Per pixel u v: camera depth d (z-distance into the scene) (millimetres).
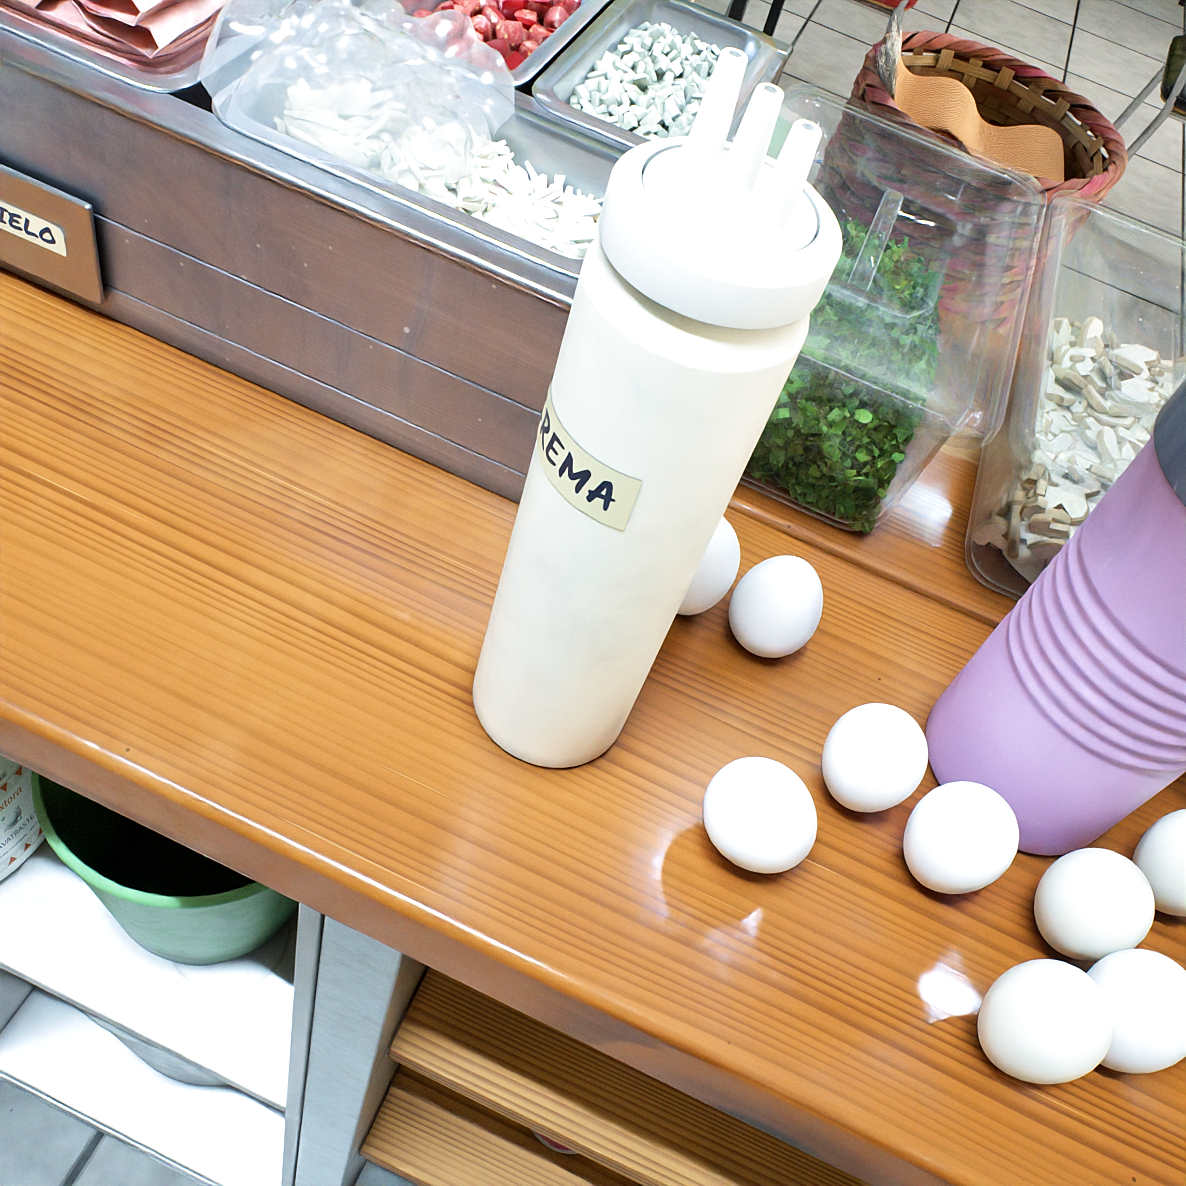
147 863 853
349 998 563
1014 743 452
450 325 489
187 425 536
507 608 412
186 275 528
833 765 457
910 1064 419
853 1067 414
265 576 492
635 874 443
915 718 524
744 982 425
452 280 472
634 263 287
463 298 477
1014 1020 396
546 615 391
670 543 355
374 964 518
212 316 540
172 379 553
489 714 456
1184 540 364
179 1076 1068
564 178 537
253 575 491
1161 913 487
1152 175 3214
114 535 488
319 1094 708
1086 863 433
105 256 539
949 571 591
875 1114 405
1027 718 443
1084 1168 410
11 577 463
